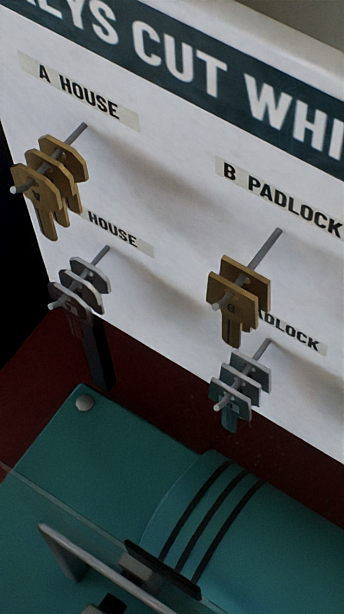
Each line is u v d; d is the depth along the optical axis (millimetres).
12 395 801
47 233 448
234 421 499
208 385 803
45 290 936
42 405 797
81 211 457
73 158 418
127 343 822
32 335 826
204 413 792
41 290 928
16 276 870
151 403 797
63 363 814
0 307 873
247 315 393
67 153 418
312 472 768
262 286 387
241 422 788
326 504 756
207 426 787
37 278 908
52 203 419
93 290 501
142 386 804
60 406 796
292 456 775
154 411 793
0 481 767
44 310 956
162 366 812
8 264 858
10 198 794
